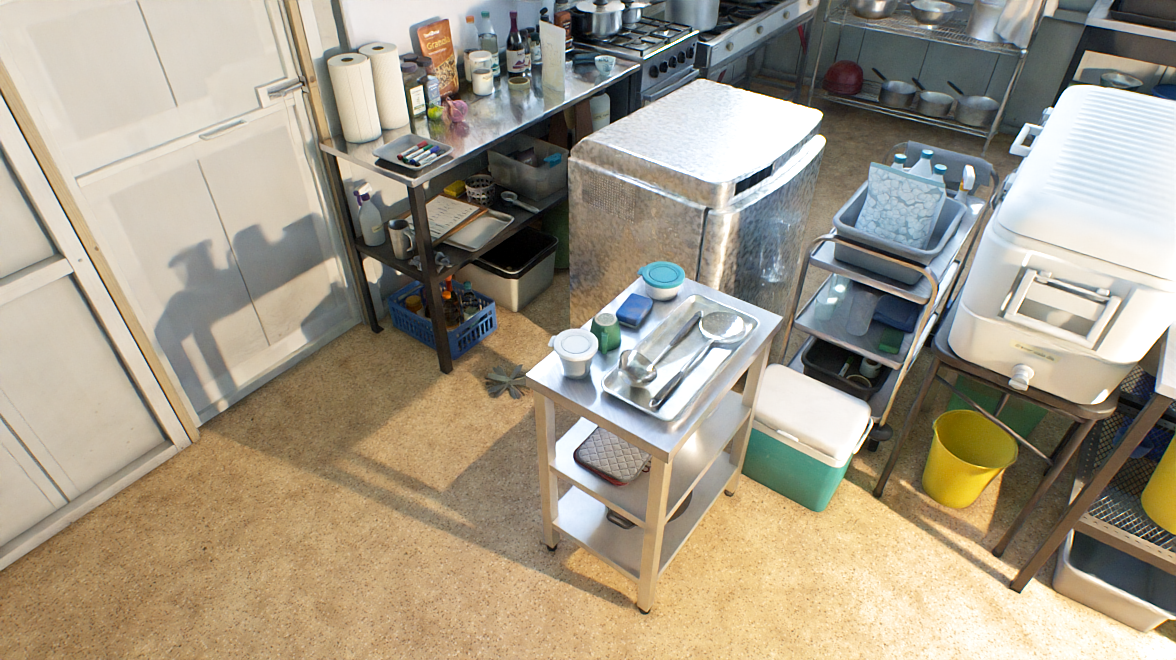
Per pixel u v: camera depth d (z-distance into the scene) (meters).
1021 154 1.840
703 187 2.112
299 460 2.519
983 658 1.939
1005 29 3.884
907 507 2.335
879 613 2.049
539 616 2.057
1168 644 1.955
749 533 2.267
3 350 1.983
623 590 2.118
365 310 3.051
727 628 2.021
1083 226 1.501
